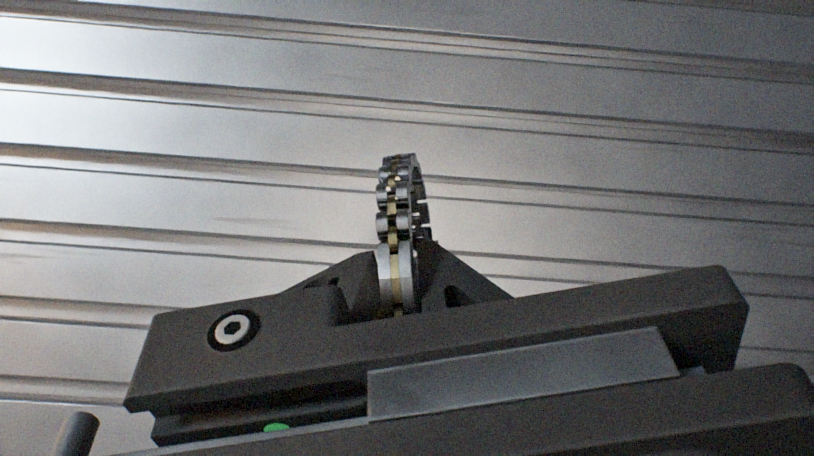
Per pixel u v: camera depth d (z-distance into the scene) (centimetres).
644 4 29.3
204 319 9.7
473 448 7.2
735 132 29.5
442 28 28.8
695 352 8.7
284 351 8.9
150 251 27.5
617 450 7.1
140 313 28.3
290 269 27.6
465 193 29.4
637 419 7.1
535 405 7.5
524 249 28.1
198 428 9.4
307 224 27.8
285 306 9.6
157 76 28.1
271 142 28.0
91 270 27.2
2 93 27.7
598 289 8.7
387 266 12.7
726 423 6.9
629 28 29.2
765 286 29.7
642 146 28.7
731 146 30.2
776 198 28.8
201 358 9.1
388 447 7.4
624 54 29.6
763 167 28.9
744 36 29.4
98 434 26.6
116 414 26.7
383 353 8.5
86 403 26.8
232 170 29.0
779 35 29.5
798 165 29.0
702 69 30.4
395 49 28.7
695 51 29.2
